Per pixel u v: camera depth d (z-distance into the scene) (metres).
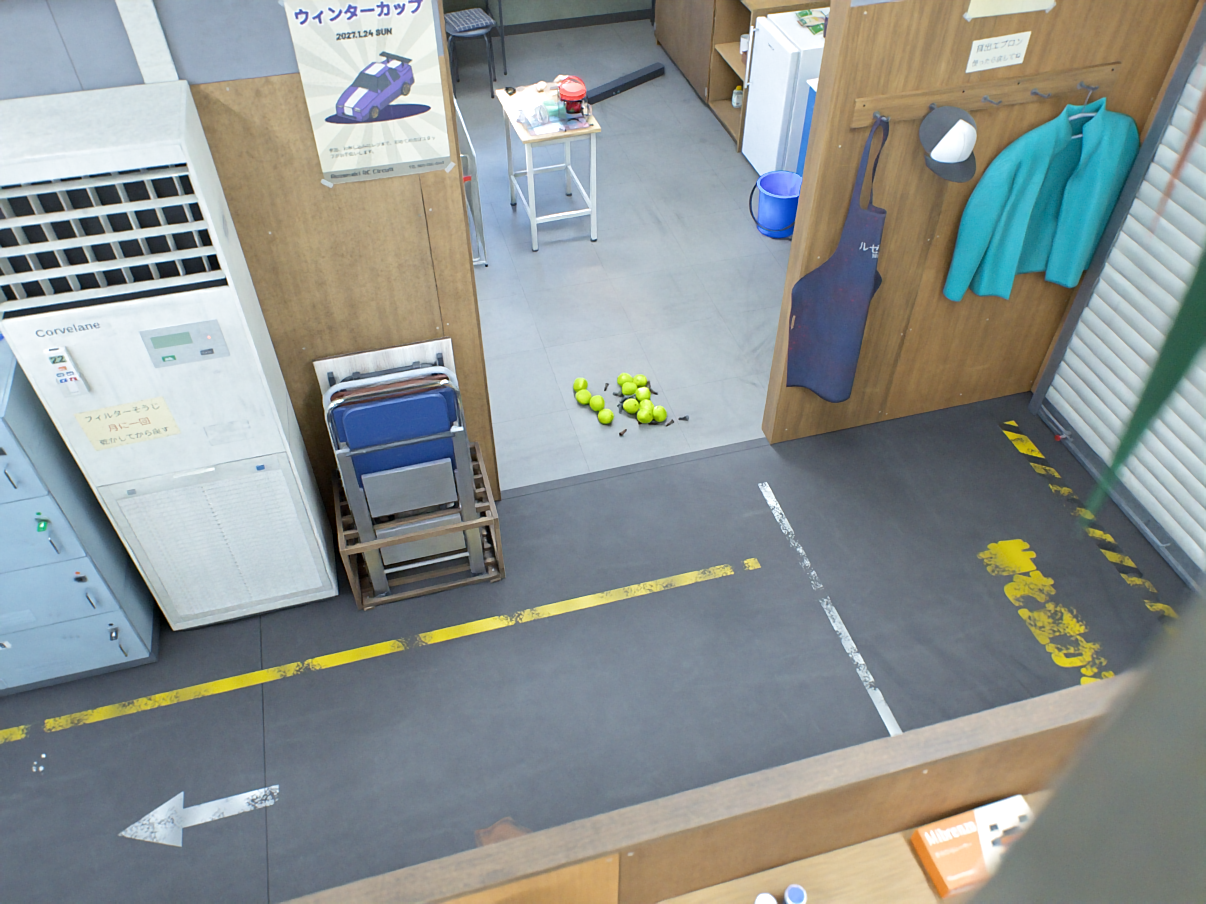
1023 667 3.347
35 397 2.754
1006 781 1.578
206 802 3.024
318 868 2.879
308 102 2.585
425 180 2.838
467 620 3.495
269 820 2.982
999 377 4.217
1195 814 0.159
